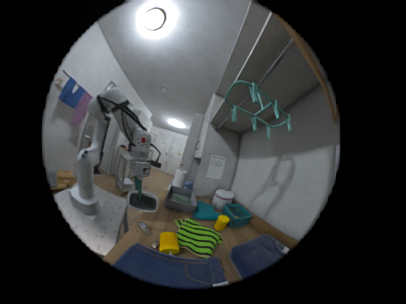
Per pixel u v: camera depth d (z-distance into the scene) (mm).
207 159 670
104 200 148
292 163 145
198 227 199
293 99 134
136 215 625
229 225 212
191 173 1216
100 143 199
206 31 293
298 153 122
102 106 136
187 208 338
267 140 366
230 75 546
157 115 2859
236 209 343
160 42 454
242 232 142
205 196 584
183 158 1309
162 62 791
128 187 1082
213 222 259
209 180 624
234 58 364
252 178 403
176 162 4083
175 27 262
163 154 4146
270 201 179
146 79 1159
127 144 1845
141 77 1099
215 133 733
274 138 306
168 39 423
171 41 455
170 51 606
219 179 629
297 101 118
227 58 562
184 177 689
